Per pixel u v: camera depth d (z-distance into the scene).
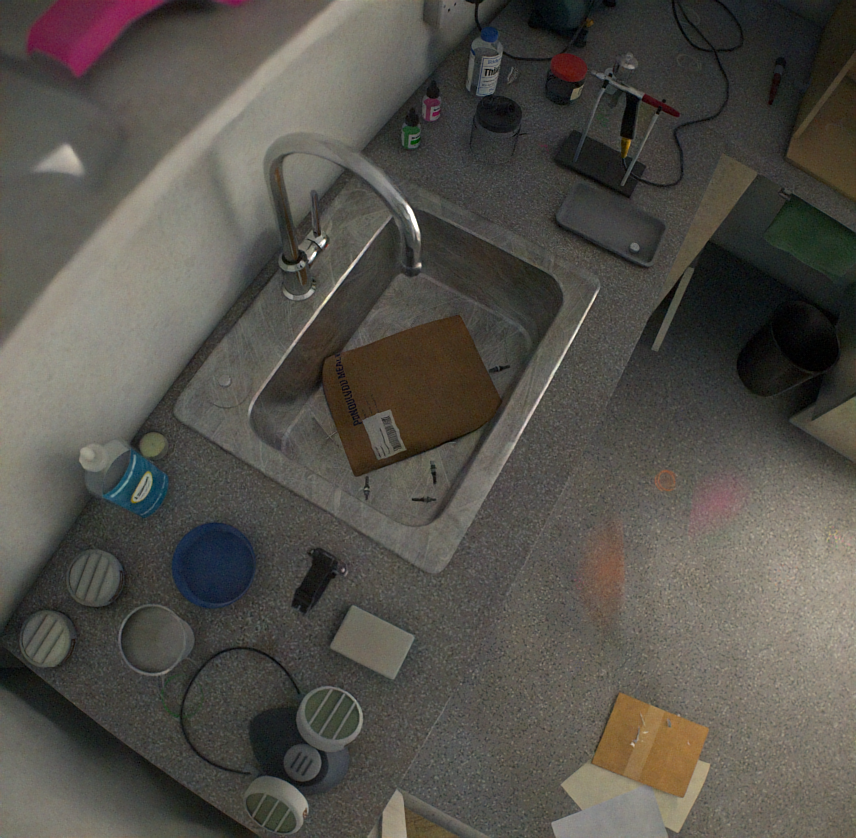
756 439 1.882
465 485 0.855
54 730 0.726
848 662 1.657
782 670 1.647
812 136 1.116
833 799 1.520
